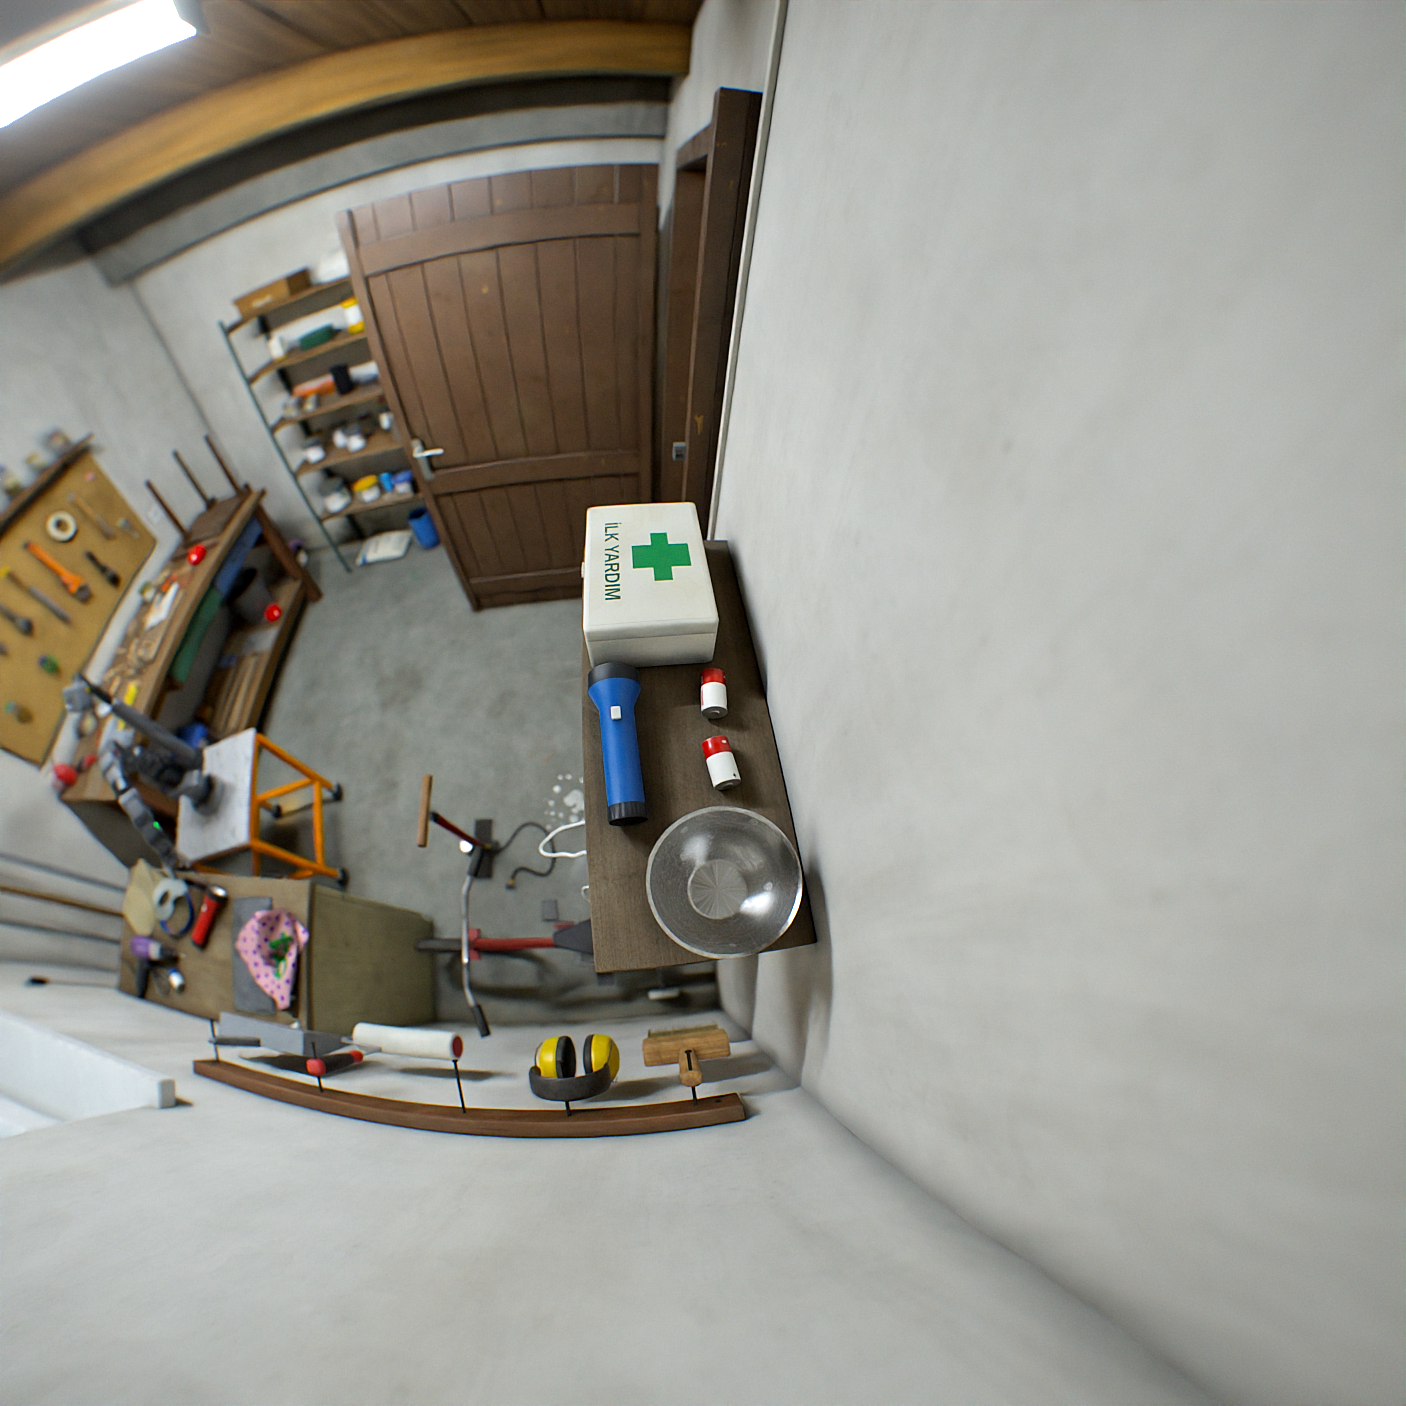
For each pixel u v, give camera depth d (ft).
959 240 0.457
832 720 1.368
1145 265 0.216
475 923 5.393
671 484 6.155
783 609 1.725
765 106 0.776
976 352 0.540
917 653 0.892
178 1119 0.687
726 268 1.535
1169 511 0.324
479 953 4.071
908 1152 0.867
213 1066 1.188
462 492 5.643
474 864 3.628
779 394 1.439
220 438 5.123
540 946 4.507
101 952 2.672
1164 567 0.348
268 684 6.213
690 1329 0.395
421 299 3.186
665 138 3.212
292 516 7.409
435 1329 0.314
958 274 0.499
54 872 2.105
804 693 1.590
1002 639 0.644
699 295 1.654
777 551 1.715
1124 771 0.436
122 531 3.378
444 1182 0.928
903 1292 0.409
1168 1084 0.288
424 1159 1.068
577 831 6.137
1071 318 0.348
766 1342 0.348
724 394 2.091
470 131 2.424
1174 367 0.250
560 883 5.780
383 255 2.552
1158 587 0.362
